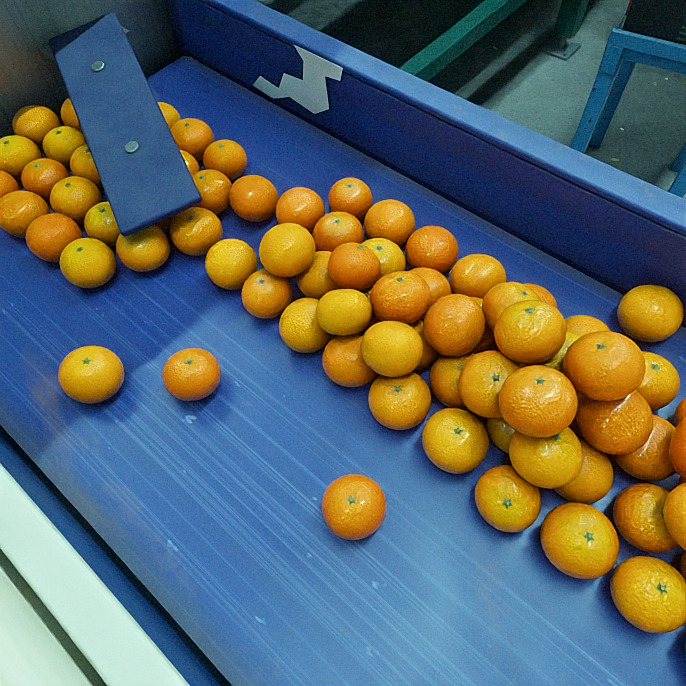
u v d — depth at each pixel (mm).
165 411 563
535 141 587
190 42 860
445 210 692
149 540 498
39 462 540
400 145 699
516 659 441
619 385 431
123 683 340
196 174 676
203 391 543
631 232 561
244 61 800
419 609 461
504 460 524
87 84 696
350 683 436
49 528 391
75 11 767
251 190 655
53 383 585
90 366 541
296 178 732
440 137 646
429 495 509
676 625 420
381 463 527
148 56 880
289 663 445
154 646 353
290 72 748
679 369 566
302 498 512
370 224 636
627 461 487
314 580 476
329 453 534
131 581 495
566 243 625
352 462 528
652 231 545
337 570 479
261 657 448
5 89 753
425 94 635
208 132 731
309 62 706
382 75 657
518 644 446
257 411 559
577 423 481
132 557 491
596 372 434
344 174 732
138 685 339
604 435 459
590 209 575
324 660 445
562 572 472
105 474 531
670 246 543
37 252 641
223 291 640
